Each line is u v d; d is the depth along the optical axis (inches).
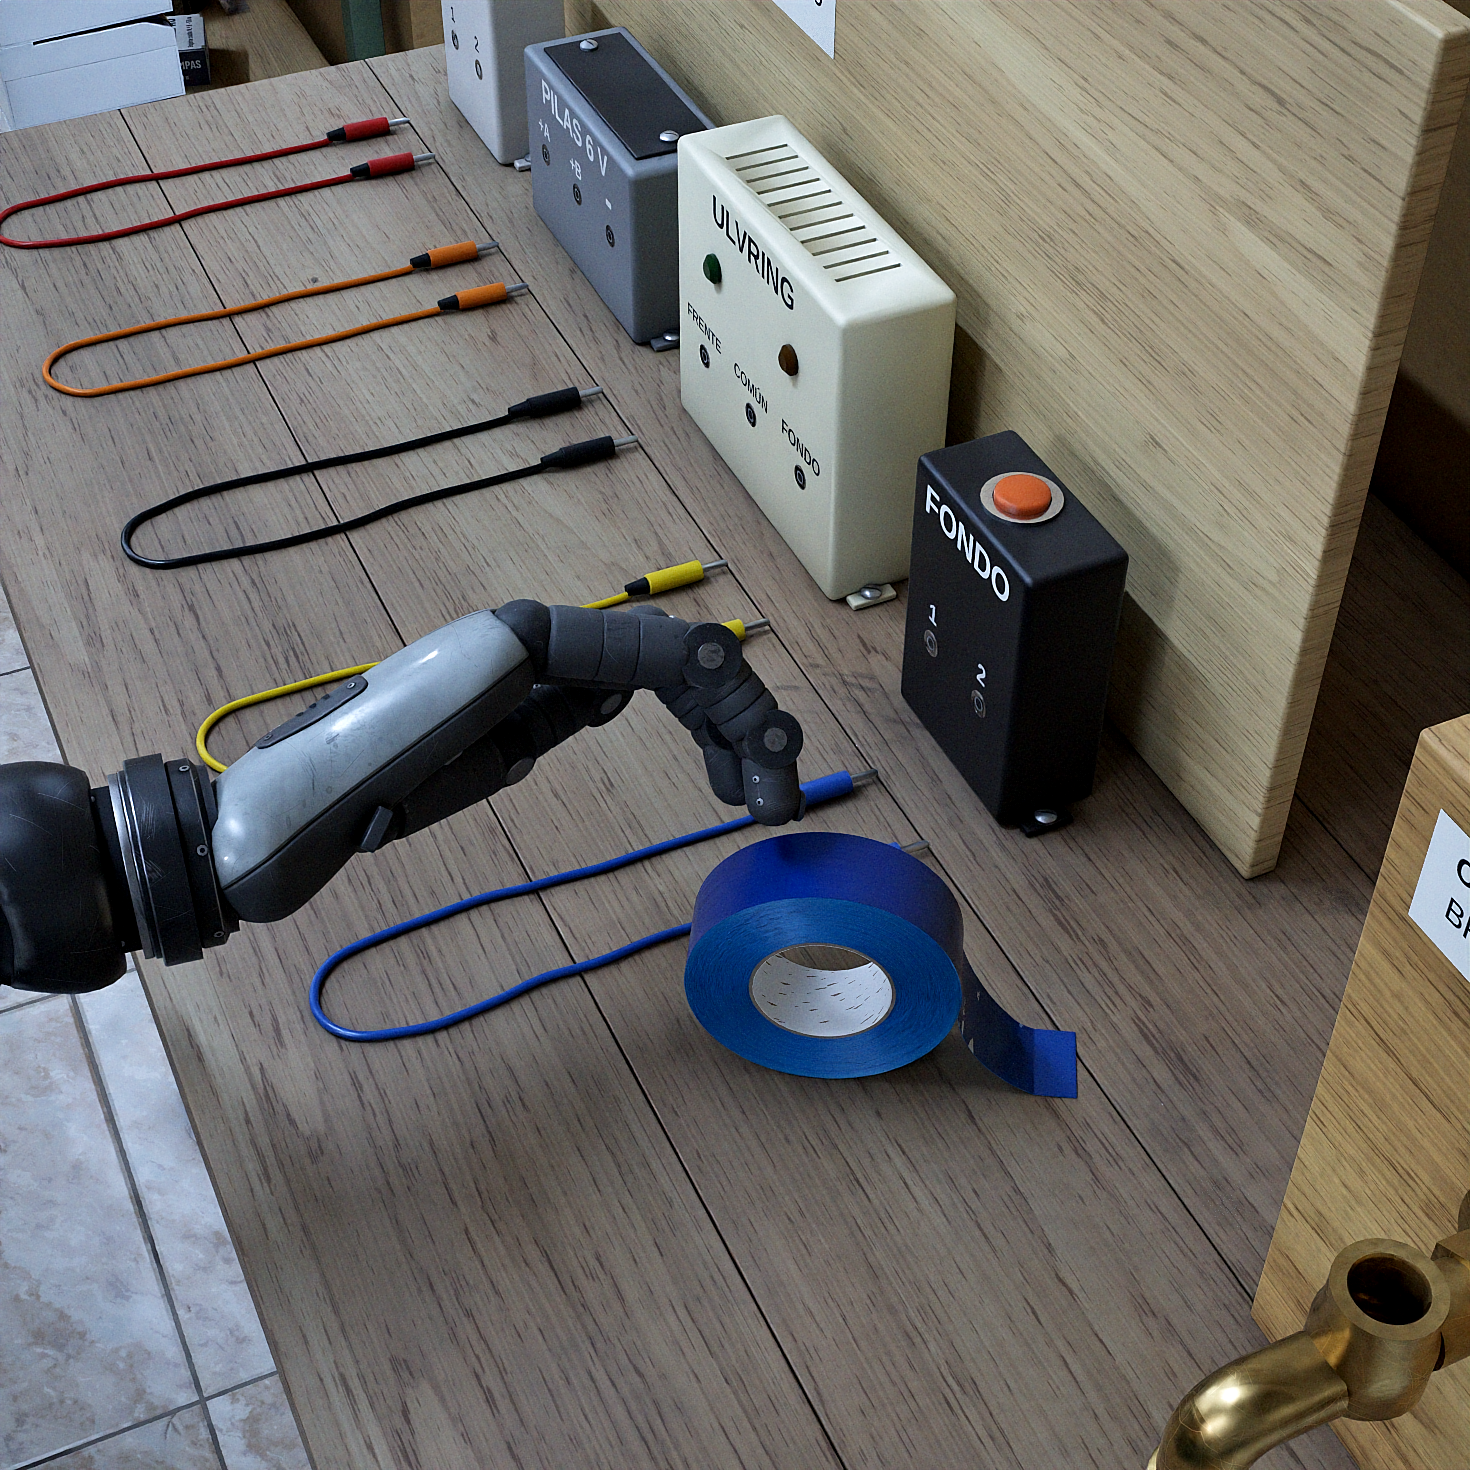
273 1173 31.51
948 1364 29.41
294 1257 30.53
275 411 44.57
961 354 39.37
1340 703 38.60
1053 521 33.92
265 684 38.81
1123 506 35.69
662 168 43.77
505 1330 29.74
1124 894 35.39
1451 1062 23.83
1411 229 27.66
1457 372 39.92
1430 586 40.87
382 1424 28.74
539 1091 32.56
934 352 37.55
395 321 46.72
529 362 45.83
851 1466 28.36
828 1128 32.12
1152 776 37.30
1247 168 30.05
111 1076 74.57
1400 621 40.16
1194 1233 30.88
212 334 46.51
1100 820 36.56
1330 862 35.91
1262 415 31.40
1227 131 30.23
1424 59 26.24
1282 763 33.88
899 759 37.56
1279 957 34.47
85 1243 69.90
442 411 44.60
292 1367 29.32
